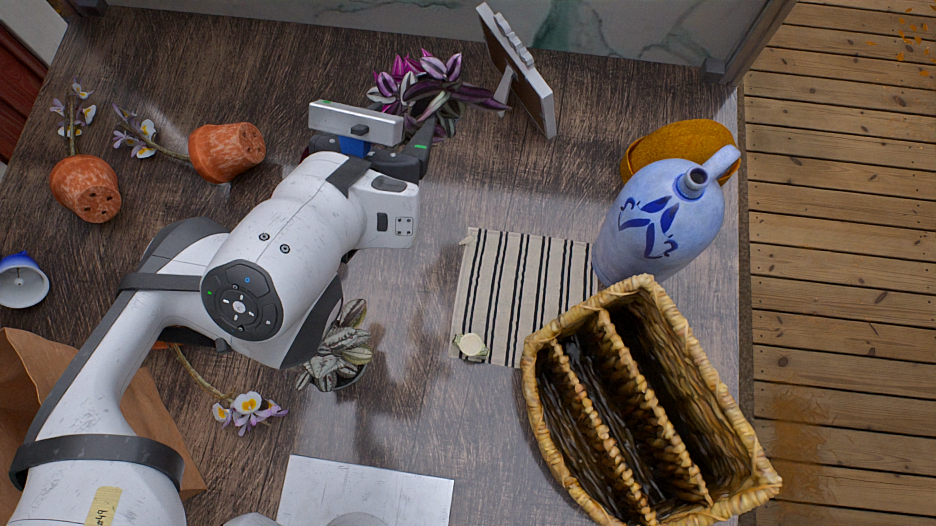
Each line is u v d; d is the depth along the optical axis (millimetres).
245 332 450
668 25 1155
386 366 1065
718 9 1096
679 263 891
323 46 1286
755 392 1856
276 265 433
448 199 1167
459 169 1187
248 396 992
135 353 471
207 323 515
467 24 1237
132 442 394
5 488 783
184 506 994
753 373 1875
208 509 992
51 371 769
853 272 1976
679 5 1101
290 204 474
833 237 2016
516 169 1186
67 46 1297
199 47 1290
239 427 1034
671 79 1248
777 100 2190
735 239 1133
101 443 386
